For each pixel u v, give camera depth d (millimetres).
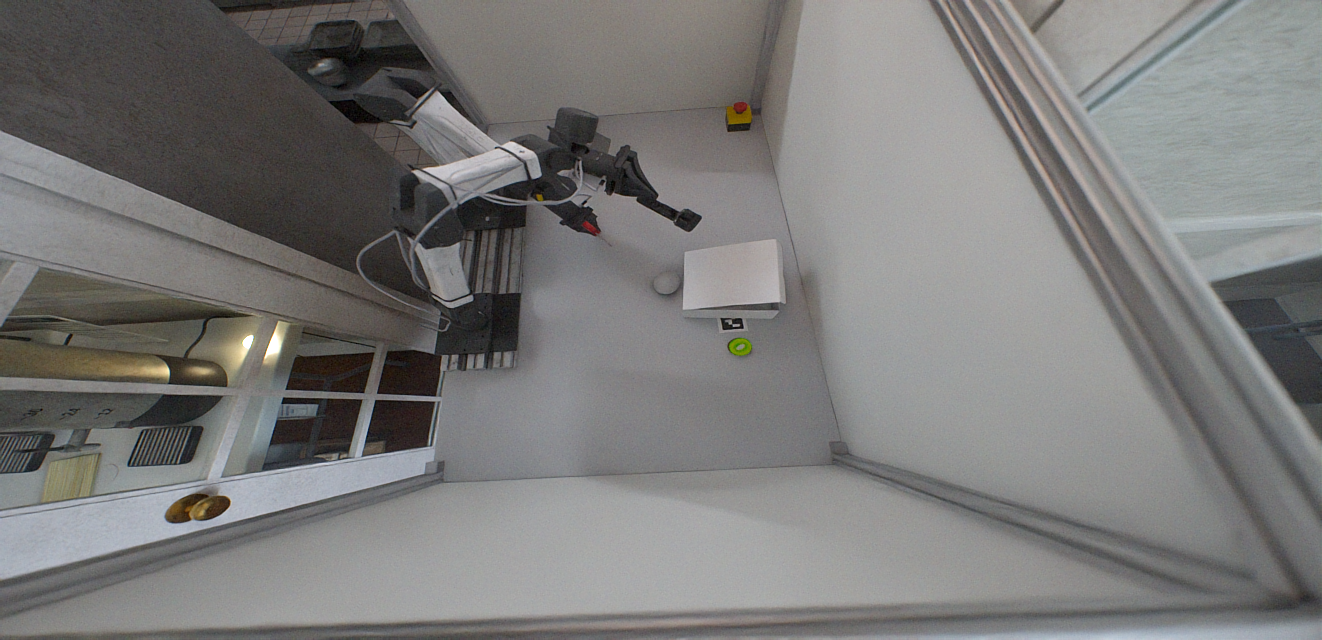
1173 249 238
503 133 1179
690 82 1082
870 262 604
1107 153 268
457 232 589
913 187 481
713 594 265
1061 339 314
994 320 379
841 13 615
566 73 1033
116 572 345
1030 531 330
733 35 951
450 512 541
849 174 643
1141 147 572
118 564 345
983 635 171
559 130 637
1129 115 502
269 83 1061
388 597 286
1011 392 368
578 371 880
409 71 621
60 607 298
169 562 379
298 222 1101
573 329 920
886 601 245
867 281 620
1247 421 199
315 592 302
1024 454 360
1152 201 744
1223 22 378
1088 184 259
